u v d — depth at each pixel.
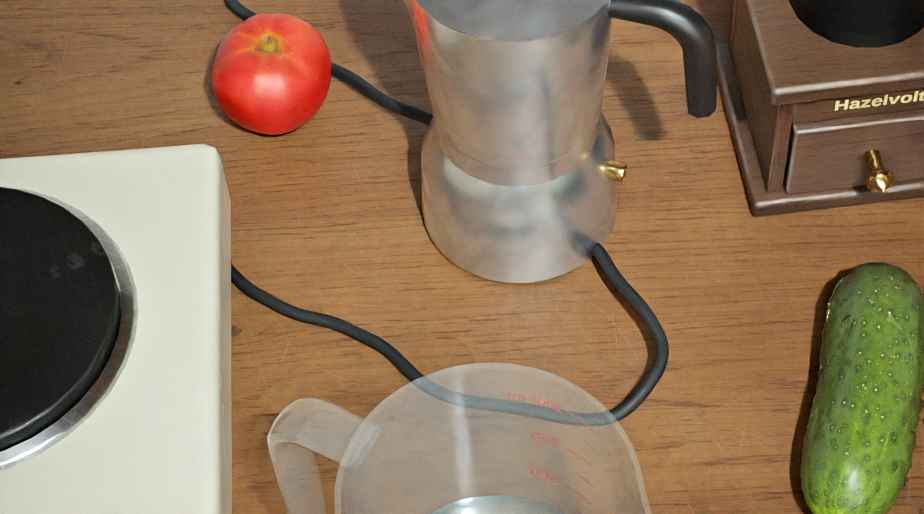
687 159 1.072
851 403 0.929
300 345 1.012
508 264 1.014
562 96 0.924
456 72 0.913
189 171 0.999
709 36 0.903
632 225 1.048
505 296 1.025
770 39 0.986
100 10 1.148
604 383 0.993
